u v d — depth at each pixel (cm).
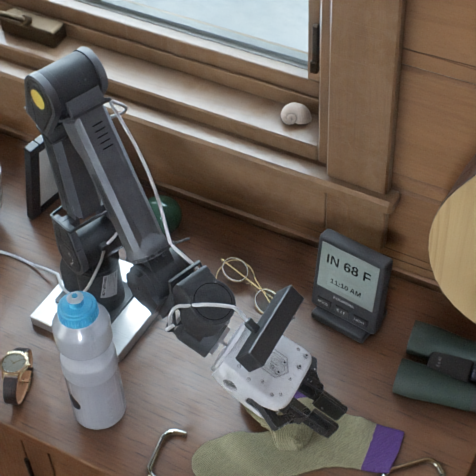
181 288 131.9
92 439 146.6
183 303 133.6
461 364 149.0
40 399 151.7
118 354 154.3
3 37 179.0
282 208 166.0
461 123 139.8
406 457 142.5
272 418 136.0
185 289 132.0
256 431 146.3
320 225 164.1
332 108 146.7
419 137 145.0
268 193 165.3
